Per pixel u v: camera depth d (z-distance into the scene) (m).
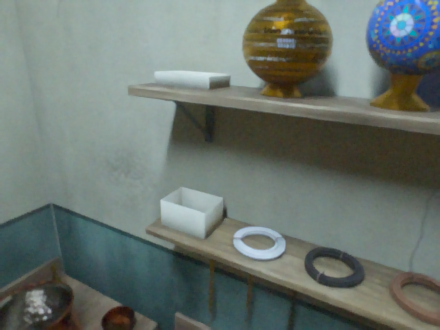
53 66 1.036
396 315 0.558
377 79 0.597
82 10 0.900
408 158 0.613
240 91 0.620
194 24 0.745
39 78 1.090
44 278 1.326
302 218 0.765
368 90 0.610
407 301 0.570
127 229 1.111
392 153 0.624
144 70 0.859
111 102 0.957
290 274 0.651
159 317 1.182
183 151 0.880
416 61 0.433
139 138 0.947
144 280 1.155
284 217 0.788
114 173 1.052
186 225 0.773
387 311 0.566
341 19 0.595
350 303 0.582
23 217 1.206
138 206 1.045
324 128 0.673
